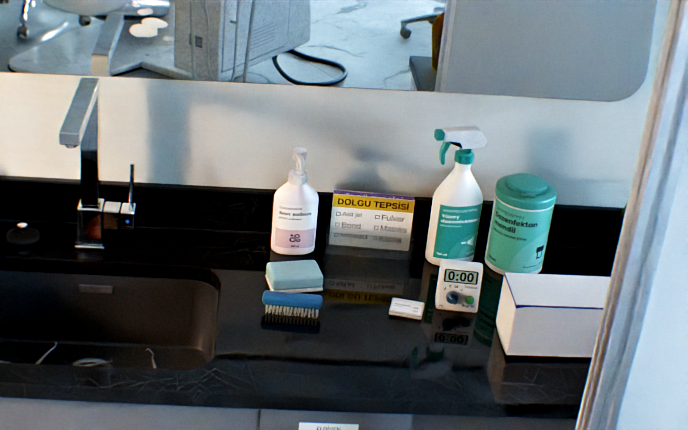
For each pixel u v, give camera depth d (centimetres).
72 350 204.0
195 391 169.0
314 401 170.7
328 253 209.0
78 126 173.8
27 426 172.7
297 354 179.8
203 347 206.8
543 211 201.2
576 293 183.6
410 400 171.7
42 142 205.2
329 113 205.6
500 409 173.4
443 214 203.3
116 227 201.5
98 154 195.4
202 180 210.4
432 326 190.3
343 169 210.9
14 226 207.8
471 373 179.2
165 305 204.0
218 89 202.3
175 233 210.7
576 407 174.0
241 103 203.8
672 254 142.2
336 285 199.3
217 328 184.3
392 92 204.3
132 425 173.6
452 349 184.7
